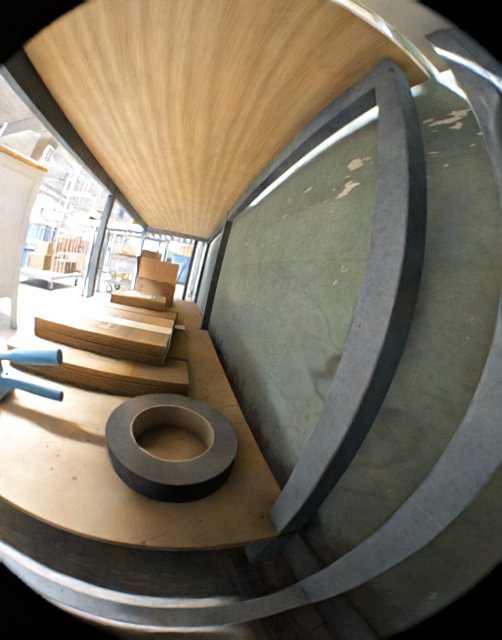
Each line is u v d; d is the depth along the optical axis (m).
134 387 0.396
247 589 0.138
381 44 0.074
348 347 0.173
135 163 0.609
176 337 0.734
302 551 0.196
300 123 0.331
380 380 0.149
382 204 0.151
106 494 0.162
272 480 0.279
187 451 0.305
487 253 0.108
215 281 1.126
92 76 0.147
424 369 0.166
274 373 0.470
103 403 0.341
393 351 0.147
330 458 0.155
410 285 0.140
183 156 0.558
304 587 0.089
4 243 0.485
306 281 0.417
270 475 0.290
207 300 1.132
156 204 1.141
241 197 0.825
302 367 0.376
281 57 0.162
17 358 0.191
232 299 0.961
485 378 0.061
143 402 0.332
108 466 0.209
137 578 0.106
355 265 0.292
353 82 0.176
